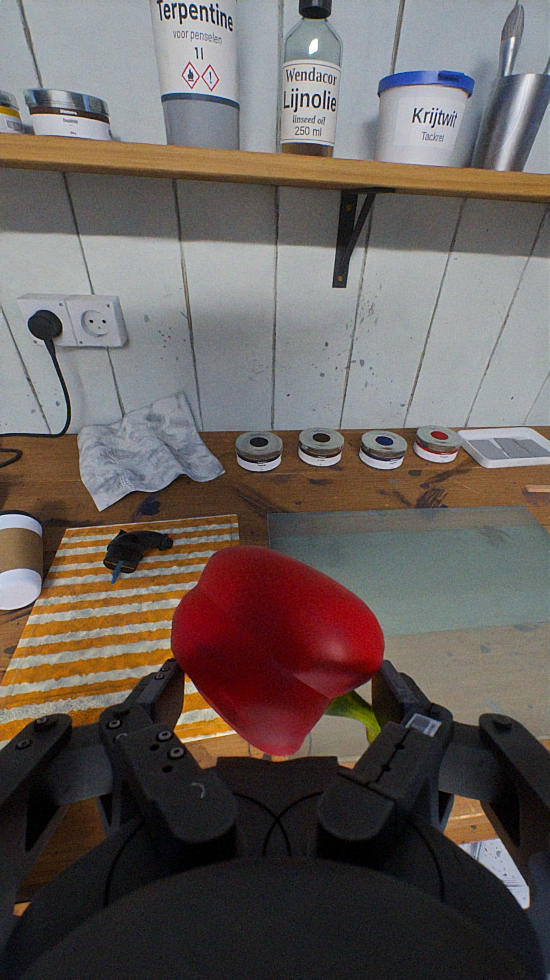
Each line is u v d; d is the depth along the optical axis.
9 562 0.379
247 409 0.723
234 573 0.149
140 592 0.415
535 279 0.638
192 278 0.575
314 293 0.610
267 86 0.458
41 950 0.052
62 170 0.455
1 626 0.380
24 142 0.338
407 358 0.698
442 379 0.734
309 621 0.132
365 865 0.061
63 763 0.100
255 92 0.460
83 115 0.375
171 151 0.353
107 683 0.337
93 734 0.108
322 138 0.405
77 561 0.446
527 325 0.687
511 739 0.100
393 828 0.068
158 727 0.095
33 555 0.401
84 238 0.529
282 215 0.540
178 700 0.146
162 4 0.341
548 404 0.801
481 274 0.622
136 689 0.134
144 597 0.410
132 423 0.672
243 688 0.127
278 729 0.126
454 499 0.584
